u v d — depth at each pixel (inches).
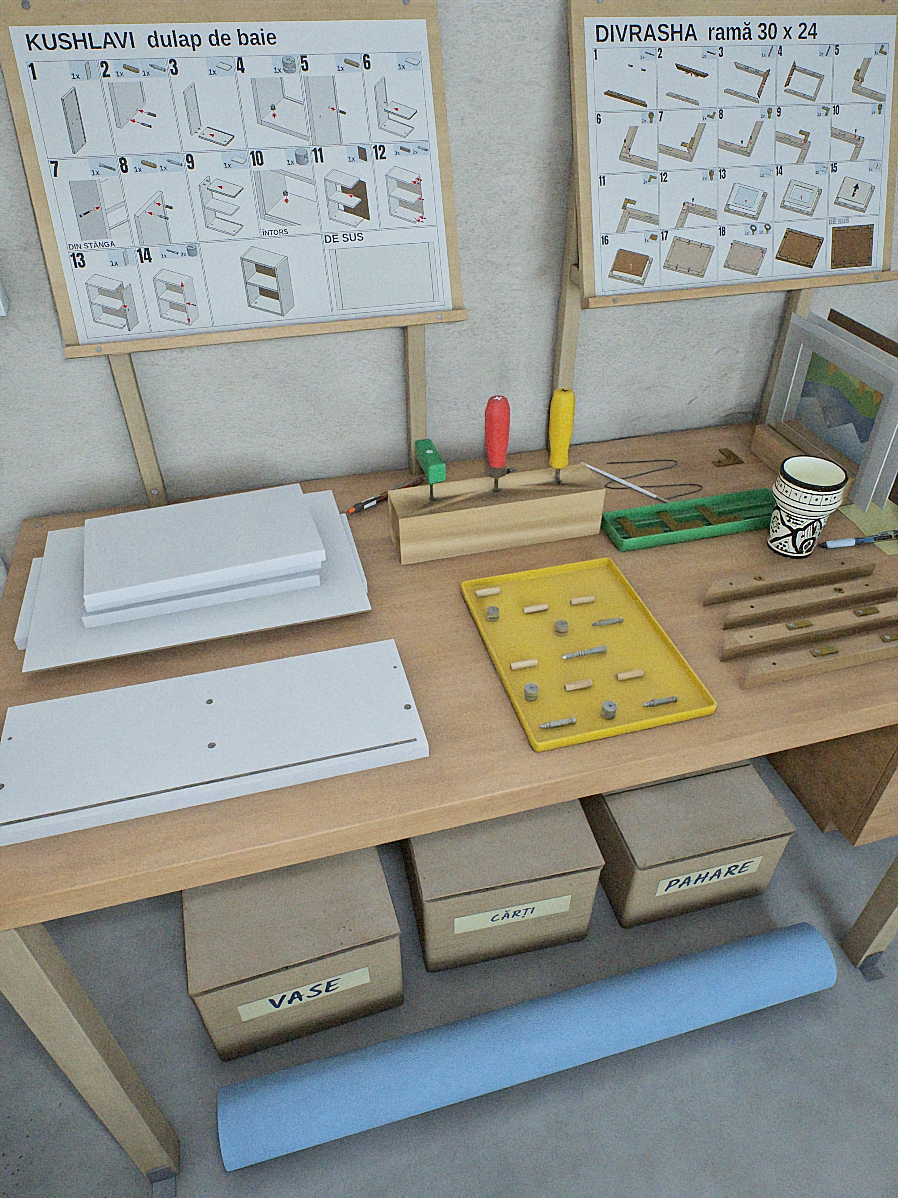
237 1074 49.59
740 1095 48.67
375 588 38.49
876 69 38.90
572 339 44.35
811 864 61.24
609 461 48.33
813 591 37.20
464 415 47.07
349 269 35.48
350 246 35.23
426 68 34.04
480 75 36.48
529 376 46.63
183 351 40.52
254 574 36.44
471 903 49.84
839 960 55.31
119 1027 51.76
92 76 31.20
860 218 40.84
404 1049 46.98
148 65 31.56
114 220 32.74
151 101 31.92
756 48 37.21
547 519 40.70
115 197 32.52
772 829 54.10
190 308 34.33
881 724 33.30
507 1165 45.82
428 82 34.20
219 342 34.51
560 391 37.96
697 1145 46.60
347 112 33.76
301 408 44.09
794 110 38.46
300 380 43.10
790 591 38.34
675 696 32.28
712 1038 51.28
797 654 33.80
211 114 32.55
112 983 54.01
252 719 30.97
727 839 53.48
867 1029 51.69
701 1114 47.87
